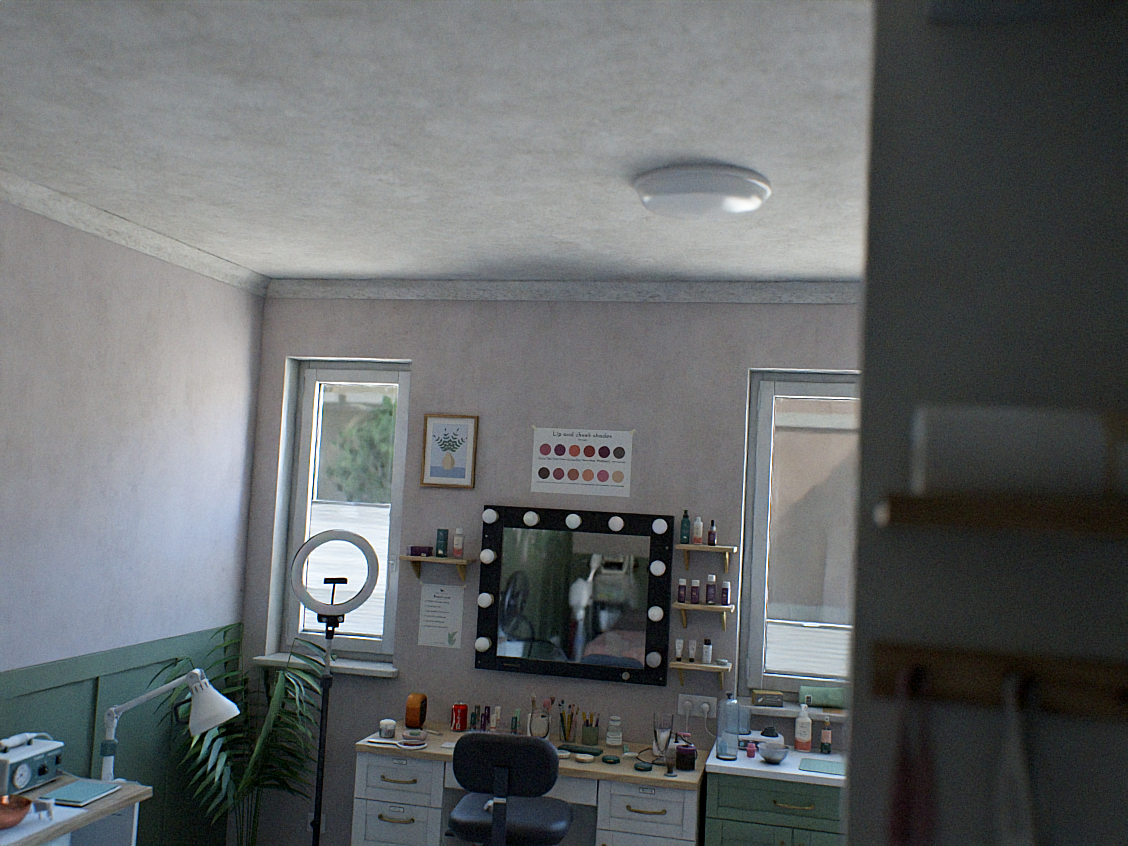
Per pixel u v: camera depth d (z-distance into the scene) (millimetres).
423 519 4588
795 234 3487
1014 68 1341
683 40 2049
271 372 4805
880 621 1330
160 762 4200
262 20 2061
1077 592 1281
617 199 3182
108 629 3861
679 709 4271
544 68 2220
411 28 2060
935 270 1345
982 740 1294
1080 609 1279
